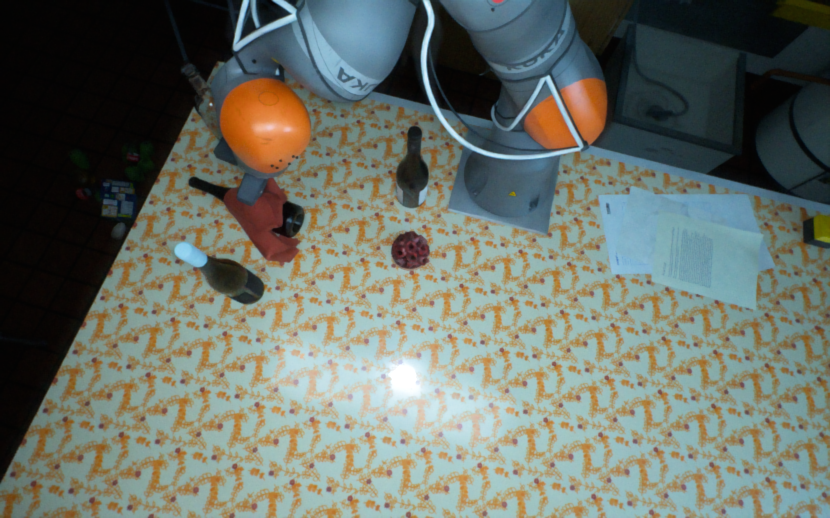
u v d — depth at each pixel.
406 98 2.194
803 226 1.140
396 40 0.498
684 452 0.951
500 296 1.040
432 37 1.990
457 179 1.118
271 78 0.610
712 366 1.014
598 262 1.081
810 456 0.962
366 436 0.927
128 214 1.875
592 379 0.990
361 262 1.048
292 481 0.892
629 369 1.002
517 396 0.969
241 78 0.595
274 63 0.605
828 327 1.060
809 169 1.940
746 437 0.968
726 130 1.999
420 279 1.043
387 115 1.184
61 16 2.240
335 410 0.940
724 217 1.140
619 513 0.906
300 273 1.032
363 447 0.920
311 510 0.878
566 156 1.173
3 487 0.862
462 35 1.929
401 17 0.492
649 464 0.939
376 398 0.952
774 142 2.042
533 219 1.094
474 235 1.086
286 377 0.956
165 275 1.013
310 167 1.122
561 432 0.950
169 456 0.895
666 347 1.023
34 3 2.258
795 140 1.939
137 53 2.195
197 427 0.915
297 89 1.195
